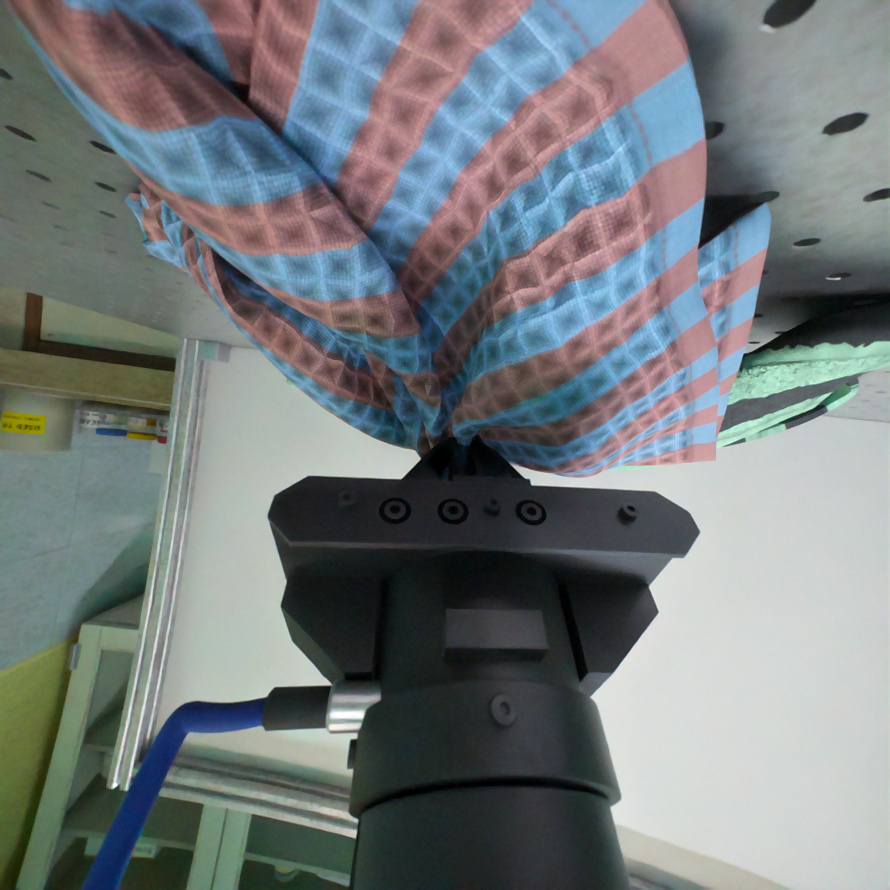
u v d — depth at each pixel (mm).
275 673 646
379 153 106
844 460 548
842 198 123
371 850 90
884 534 544
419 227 128
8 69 124
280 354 149
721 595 567
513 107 95
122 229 222
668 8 77
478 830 82
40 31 69
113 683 1275
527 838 82
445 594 114
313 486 113
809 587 555
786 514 556
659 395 154
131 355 889
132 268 293
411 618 115
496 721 89
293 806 612
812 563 554
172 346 880
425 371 146
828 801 558
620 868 90
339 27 79
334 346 153
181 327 531
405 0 75
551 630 115
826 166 112
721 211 133
